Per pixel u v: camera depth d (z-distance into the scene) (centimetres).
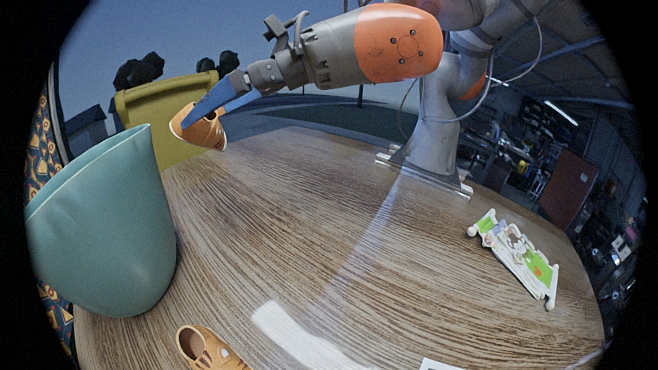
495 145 322.1
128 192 9.2
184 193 38.7
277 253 28.4
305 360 14.6
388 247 31.8
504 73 153.5
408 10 11.5
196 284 19.8
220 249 26.7
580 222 77.5
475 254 30.0
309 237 32.4
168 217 18.3
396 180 55.8
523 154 250.7
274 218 35.7
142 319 10.6
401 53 15.0
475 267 27.0
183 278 19.8
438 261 28.9
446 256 29.9
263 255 27.5
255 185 45.7
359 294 23.4
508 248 28.6
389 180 55.2
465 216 42.0
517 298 18.5
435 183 54.4
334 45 14.4
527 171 265.3
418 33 12.9
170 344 10.3
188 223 30.1
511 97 260.6
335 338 17.5
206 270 22.5
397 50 14.7
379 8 12.2
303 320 19.3
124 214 8.6
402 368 13.6
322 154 68.7
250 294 21.1
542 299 15.6
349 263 28.3
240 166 54.8
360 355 15.6
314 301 21.9
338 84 19.5
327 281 25.0
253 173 51.3
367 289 24.2
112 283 5.9
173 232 19.9
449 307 20.6
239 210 36.3
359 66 16.7
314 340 17.1
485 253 30.0
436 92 43.6
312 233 33.4
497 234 32.2
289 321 18.9
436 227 37.4
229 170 51.9
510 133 306.3
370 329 18.8
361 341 17.3
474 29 18.9
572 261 20.0
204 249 25.8
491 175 246.9
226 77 12.7
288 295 22.2
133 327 8.5
